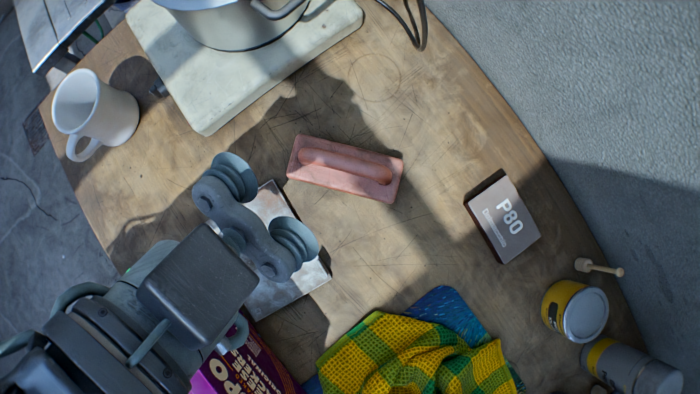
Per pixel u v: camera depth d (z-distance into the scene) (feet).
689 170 0.862
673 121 0.833
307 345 1.684
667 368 1.069
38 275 4.566
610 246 1.602
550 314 1.570
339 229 1.700
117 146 1.715
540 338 1.680
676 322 1.287
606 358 1.443
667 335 1.409
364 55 1.725
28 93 4.661
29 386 0.287
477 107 1.716
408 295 1.690
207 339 0.395
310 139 1.601
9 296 4.554
